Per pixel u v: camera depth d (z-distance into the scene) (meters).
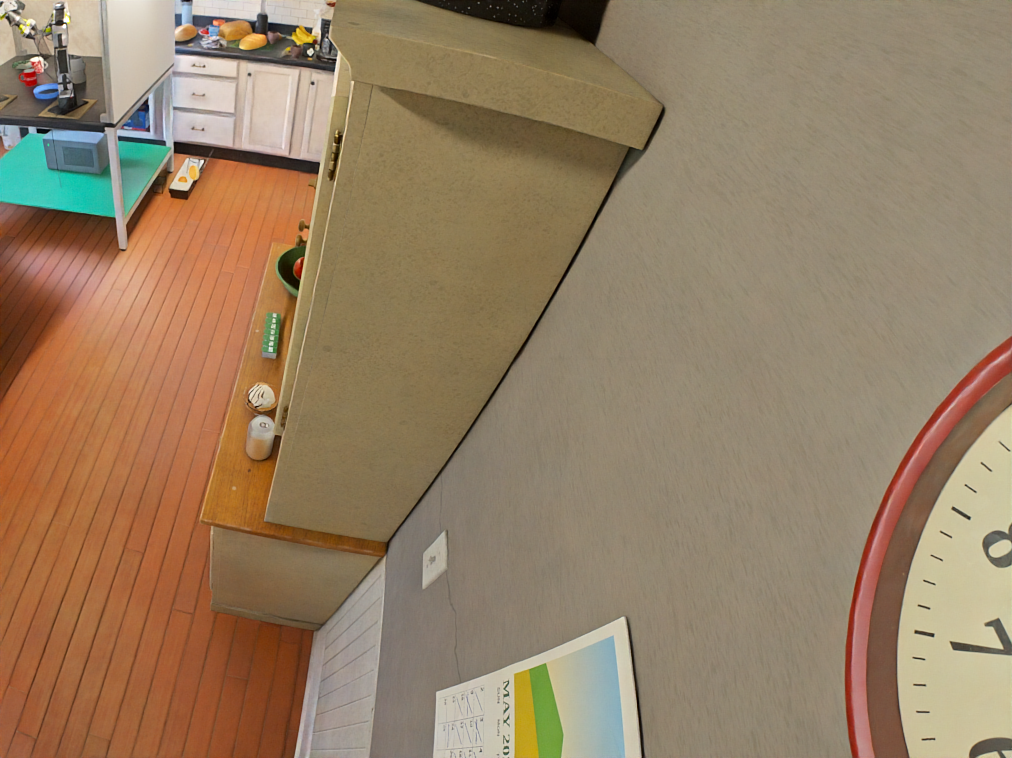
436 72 0.435
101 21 2.253
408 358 0.731
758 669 0.200
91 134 3.401
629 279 0.443
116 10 2.307
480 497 0.715
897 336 0.164
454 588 0.719
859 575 0.140
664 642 0.286
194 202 3.693
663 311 0.383
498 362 0.701
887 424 0.163
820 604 0.175
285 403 0.915
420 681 0.734
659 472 0.350
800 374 0.228
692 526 0.297
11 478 2.141
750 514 0.246
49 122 2.661
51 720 1.485
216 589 1.626
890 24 0.161
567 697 0.366
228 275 3.156
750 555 0.236
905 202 0.162
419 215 0.571
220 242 3.380
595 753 0.301
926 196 0.149
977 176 0.122
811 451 0.210
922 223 0.152
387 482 0.976
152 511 2.094
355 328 0.712
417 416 0.818
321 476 1.003
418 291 0.646
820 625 0.171
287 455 0.972
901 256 0.164
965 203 0.128
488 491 0.692
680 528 0.309
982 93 0.115
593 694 0.334
